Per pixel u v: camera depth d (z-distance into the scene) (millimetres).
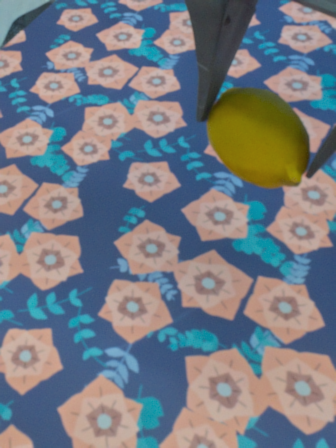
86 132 621
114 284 494
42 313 481
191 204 545
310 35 704
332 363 438
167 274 496
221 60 355
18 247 527
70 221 542
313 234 513
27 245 528
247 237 516
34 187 574
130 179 571
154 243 519
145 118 629
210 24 324
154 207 546
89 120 634
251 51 692
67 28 756
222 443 407
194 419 418
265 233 517
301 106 622
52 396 435
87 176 578
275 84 649
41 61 713
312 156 574
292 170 344
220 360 444
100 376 442
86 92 666
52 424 422
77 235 531
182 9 764
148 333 462
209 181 562
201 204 544
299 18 729
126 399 430
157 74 678
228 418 417
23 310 484
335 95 630
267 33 714
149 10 769
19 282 502
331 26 712
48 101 661
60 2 800
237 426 413
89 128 625
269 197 544
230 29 342
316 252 501
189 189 557
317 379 431
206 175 567
